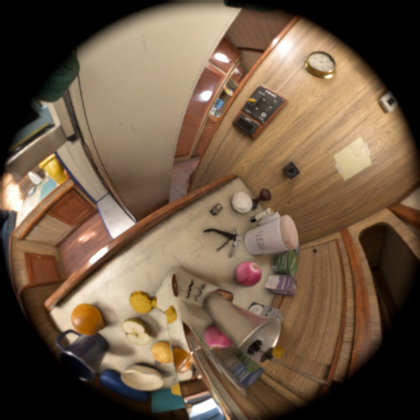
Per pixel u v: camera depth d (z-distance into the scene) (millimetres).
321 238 259
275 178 332
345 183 116
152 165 244
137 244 163
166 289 114
